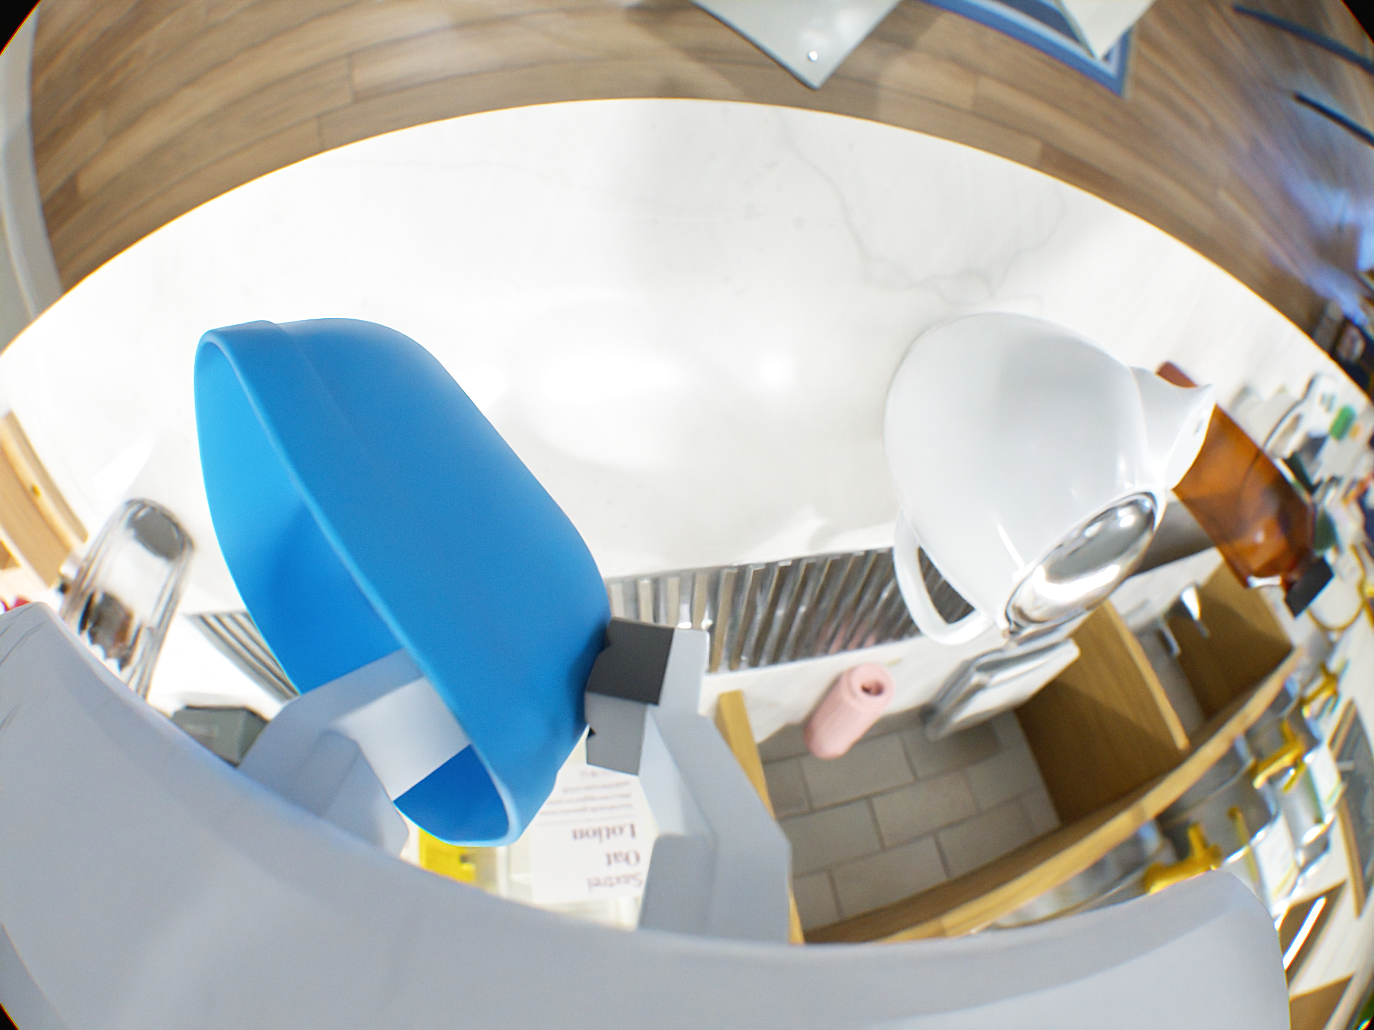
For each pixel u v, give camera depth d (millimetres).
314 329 58
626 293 158
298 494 108
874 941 254
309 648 110
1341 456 586
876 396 208
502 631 55
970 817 529
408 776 59
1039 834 497
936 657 448
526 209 130
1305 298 1082
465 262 138
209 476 78
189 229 93
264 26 360
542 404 184
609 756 67
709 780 50
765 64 683
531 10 539
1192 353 209
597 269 150
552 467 207
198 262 102
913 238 155
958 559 145
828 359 191
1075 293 176
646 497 229
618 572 265
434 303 145
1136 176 823
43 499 117
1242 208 814
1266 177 675
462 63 585
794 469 232
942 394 144
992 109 743
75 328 87
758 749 544
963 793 552
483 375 170
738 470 227
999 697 485
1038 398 117
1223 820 273
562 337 166
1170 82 560
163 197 505
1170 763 341
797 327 178
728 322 173
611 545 248
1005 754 584
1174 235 953
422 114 637
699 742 55
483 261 139
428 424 63
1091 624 483
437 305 146
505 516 64
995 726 616
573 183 127
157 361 119
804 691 435
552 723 61
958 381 139
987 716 544
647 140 121
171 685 282
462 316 151
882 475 245
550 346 167
